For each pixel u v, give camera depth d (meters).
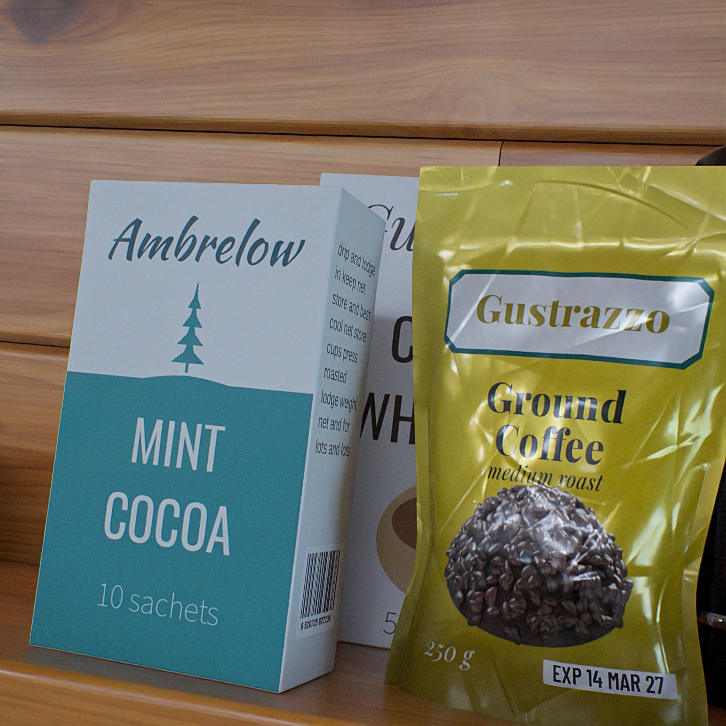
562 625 0.343
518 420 0.361
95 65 0.632
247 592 0.360
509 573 0.346
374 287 0.406
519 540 0.346
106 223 0.395
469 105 0.570
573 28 0.560
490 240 0.393
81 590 0.381
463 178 0.398
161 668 0.368
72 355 0.393
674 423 0.351
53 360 0.619
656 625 0.343
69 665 0.361
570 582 0.339
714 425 0.357
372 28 0.589
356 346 0.392
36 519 0.610
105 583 0.378
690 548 0.354
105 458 0.384
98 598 0.378
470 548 0.355
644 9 0.551
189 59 0.616
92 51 0.634
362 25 0.591
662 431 0.350
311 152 0.591
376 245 0.404
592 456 0.346
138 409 0.381
